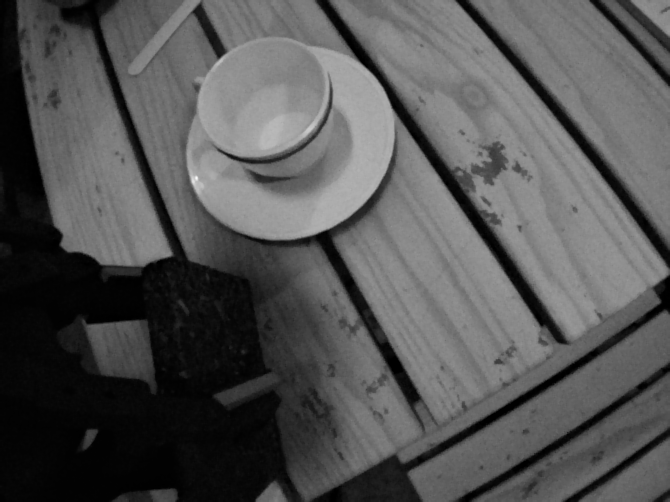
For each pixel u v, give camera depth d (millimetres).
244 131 212
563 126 228
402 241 209
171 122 242
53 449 67
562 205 206
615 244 198
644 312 429
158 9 269
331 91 178
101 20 273
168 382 128
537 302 199
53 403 70
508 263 209
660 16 221
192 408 102
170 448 102
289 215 208
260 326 205
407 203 214
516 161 214
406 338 197
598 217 203
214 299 165
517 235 204
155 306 135
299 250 213
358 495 814
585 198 206
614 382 414
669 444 390
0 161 915
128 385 88
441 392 189
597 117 216
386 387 192
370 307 203
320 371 197
